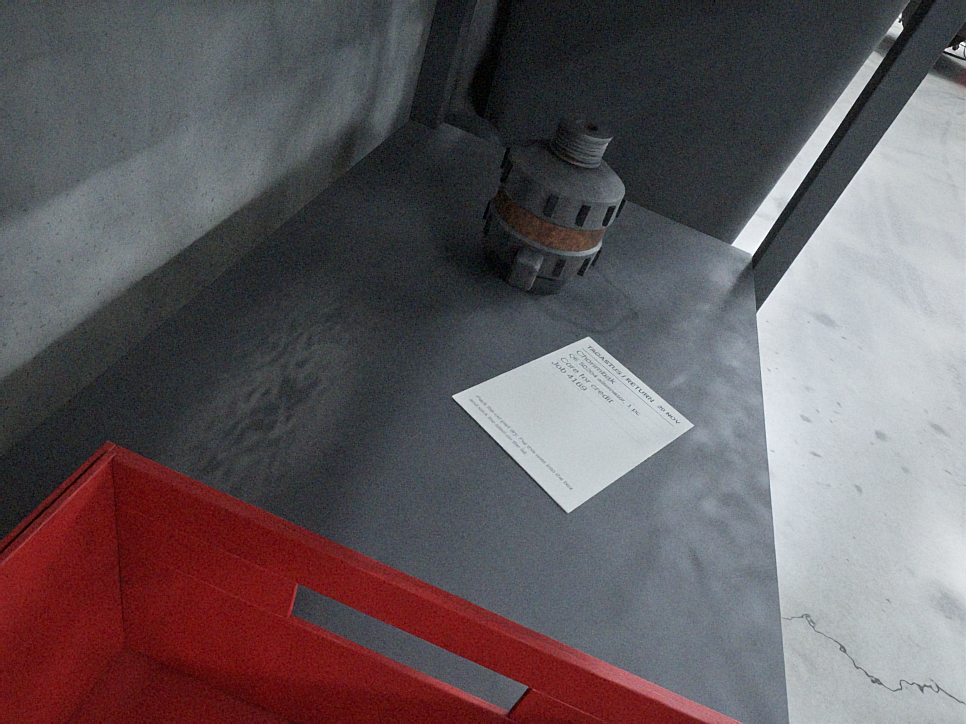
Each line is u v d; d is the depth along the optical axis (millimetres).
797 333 1407
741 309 921
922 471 1175
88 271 610
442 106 1031
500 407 631
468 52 1634
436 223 844
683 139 1157
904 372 1424
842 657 829
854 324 1520
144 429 501
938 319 1685
